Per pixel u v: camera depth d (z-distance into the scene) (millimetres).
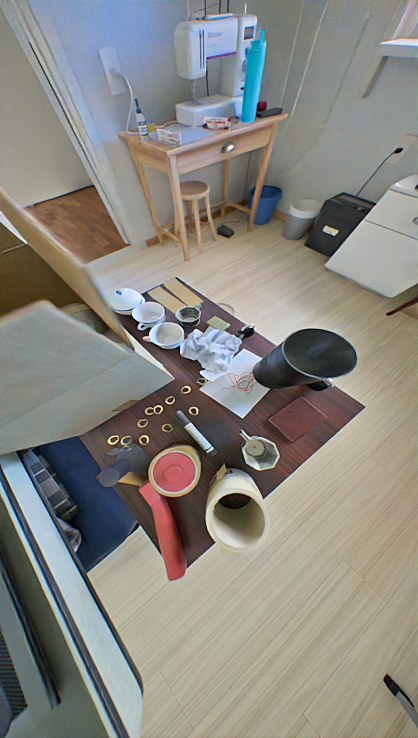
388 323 1229
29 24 680
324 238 1434
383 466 881
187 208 1443
